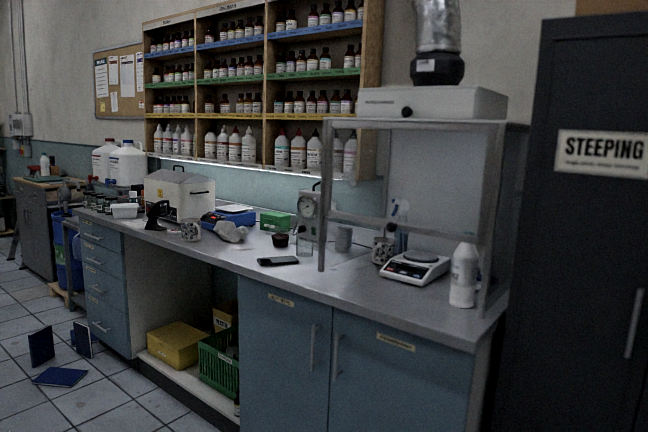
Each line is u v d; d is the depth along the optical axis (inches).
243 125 92.21
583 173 39.26
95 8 127.24
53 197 134.13
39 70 160.66
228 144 92.03
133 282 90.09
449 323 45.11
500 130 42.66
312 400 57.96
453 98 47.03
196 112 93.45
